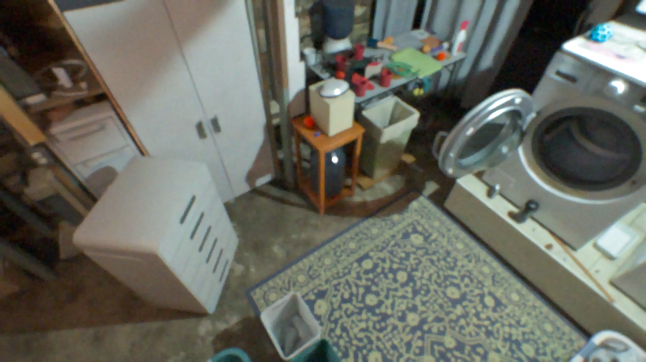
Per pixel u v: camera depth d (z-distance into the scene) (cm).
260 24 234.3
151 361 173.3
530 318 189.9
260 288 200.6
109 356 174.7
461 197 222.1
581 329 186.5
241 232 228.7
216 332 183.5
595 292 168.1
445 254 217.9
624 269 164.6
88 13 123.6
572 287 178.6
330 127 187.5
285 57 173.1
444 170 167.1
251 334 182.9
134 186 144.7
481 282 204.7
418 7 321.0
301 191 254.9
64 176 158.2
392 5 274.2
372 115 232.3
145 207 136.8
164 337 181.4
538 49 254.9
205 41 156.6
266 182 261.0
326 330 184.3
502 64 273.2
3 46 161.4
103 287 200.6
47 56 162.4
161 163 154.7
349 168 267.2
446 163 161.2
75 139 152.5
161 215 134.1
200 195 157.3
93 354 175.3
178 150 187.9
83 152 158.6
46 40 169.4
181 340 180.5
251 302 194.7
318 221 235.7
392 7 275.8
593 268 175.9
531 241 188.4
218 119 190.4
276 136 275.7
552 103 159.0
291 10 157.3
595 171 182.8
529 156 183.4
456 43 247.2
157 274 144.0
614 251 182.7
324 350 168.3
